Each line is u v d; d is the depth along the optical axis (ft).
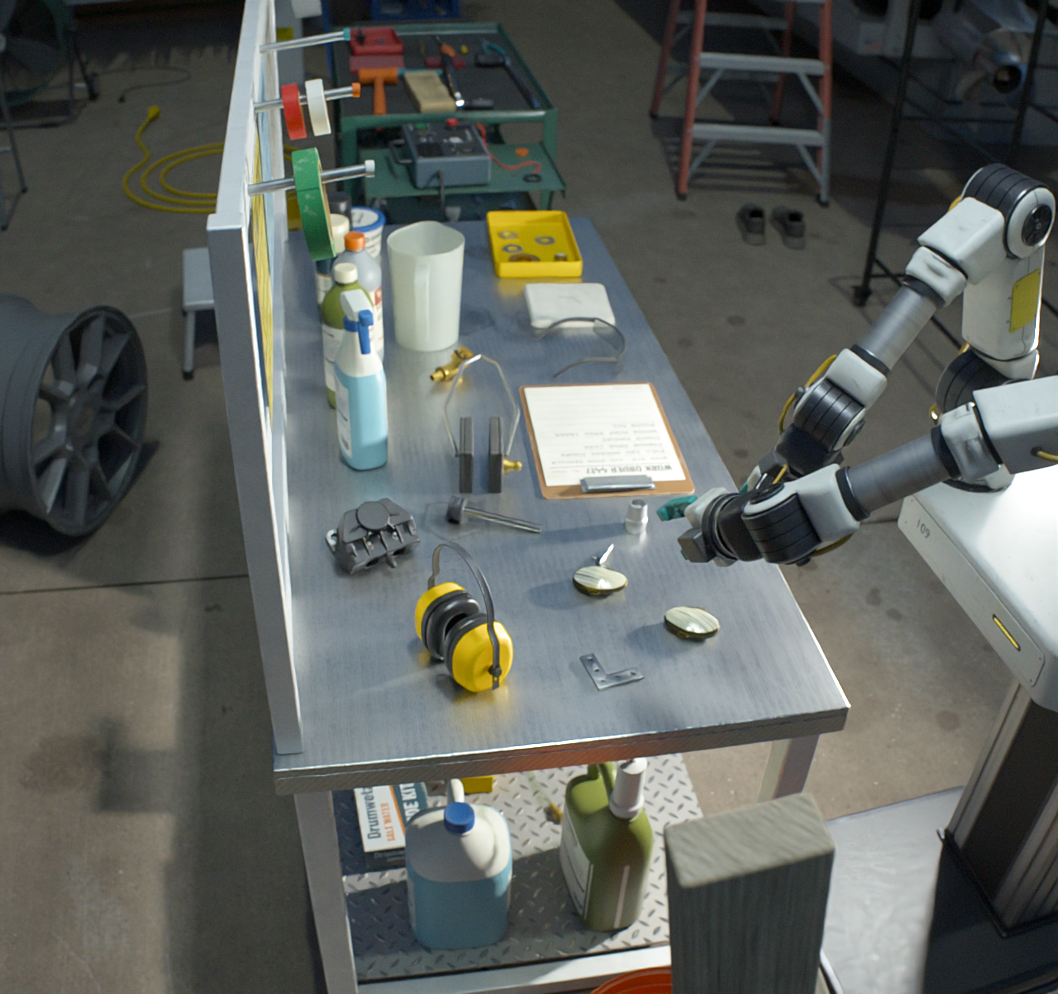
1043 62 17.828
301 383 6.591
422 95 9.845
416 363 6.797
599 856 5.620
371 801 6.454
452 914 5.672
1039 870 5.452
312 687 4.720
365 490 5.801
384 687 4.736
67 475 9.946
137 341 9.781
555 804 6.699
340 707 4.638
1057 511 4.654
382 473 5.919
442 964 5.817
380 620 5.055
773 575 5.365
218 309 3.286
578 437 6.199
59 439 8.886
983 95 17.988
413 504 5.721
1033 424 3.217
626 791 5.389
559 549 5.477
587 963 5.869
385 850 6.202
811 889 2.133
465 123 9.325
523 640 4.982
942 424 3.385
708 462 6.079
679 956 2.273
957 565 4.529
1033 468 3.322
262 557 3.841
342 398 5.732
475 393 6.551
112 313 9.300
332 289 6.039
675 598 5.222
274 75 7.391
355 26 11.935
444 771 4.508
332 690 4.711
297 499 5.726
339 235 6.760
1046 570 4.342
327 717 4.592
